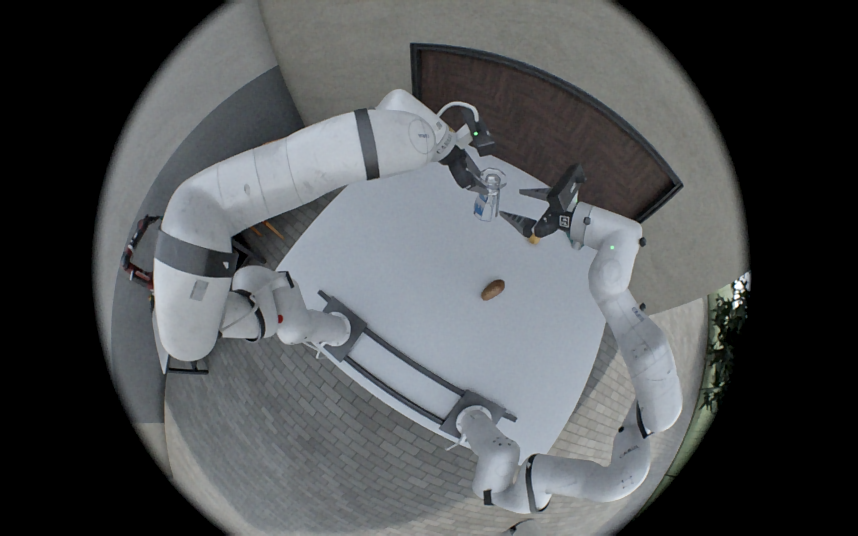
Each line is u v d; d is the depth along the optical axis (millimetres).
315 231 833
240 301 241
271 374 1341
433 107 912
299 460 1019
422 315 695
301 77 1329
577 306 682
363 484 977
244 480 686
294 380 1339
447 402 581
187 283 74
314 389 1322
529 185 917
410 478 1024
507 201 873
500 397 577
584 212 247
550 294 707
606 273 196
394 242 801
